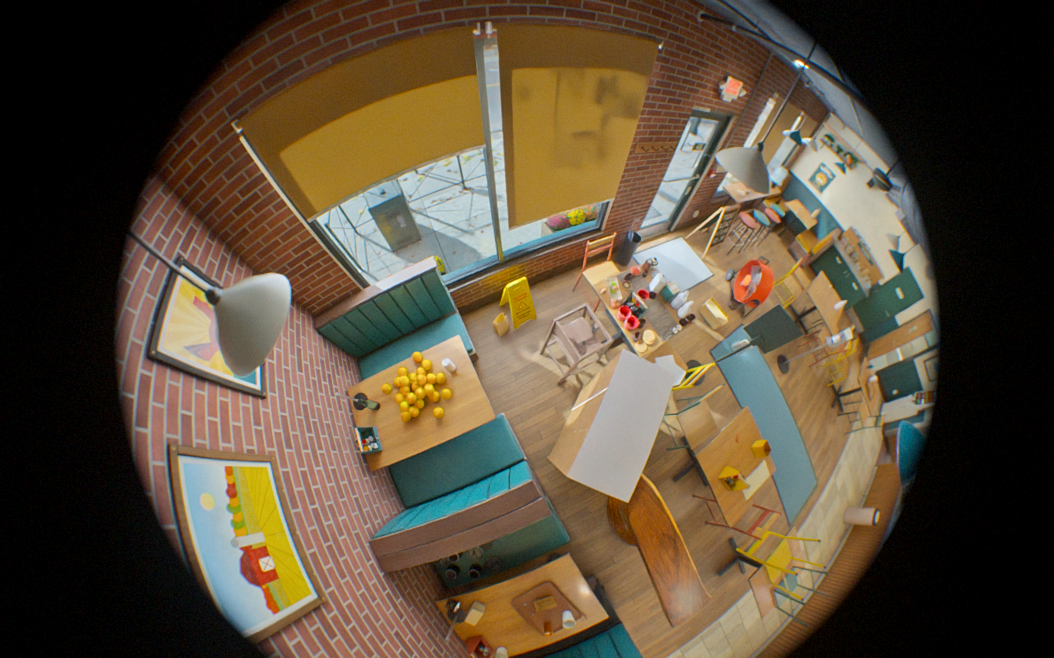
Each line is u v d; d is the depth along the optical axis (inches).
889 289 72.70
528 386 102.18
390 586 37.97
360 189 42.86
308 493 34.91
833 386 95.52
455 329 91.36
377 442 63.15
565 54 33.50
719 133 74.56
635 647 36.58
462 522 46.51
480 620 44.54
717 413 96.39
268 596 12.48
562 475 88.63
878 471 60.31
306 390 50.30
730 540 70.58
